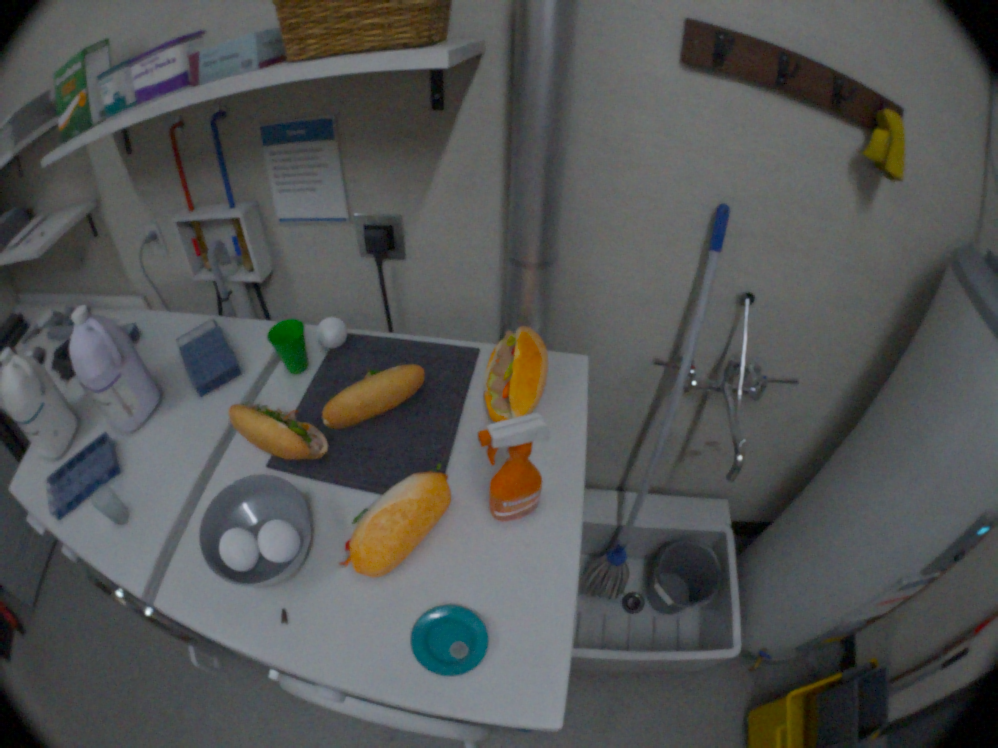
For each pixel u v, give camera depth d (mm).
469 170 862
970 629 496
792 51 532
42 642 976
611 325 1075
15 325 1156
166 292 1234
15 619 938
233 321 1087
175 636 777
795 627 1044
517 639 580
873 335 920
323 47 511
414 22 485
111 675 1046
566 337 1124
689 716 1162
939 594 757
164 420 842
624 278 979
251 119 815
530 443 611
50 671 880
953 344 533
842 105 565
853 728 660
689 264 921
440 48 503
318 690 543
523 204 788
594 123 752
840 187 701
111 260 1166
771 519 1594
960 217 599
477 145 821
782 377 1085
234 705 1133
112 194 974
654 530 1438
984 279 434
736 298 953
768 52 551
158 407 868
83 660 1034
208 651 846
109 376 710
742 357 926
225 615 567
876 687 770
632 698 1242
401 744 1126
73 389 894
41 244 797
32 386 630
